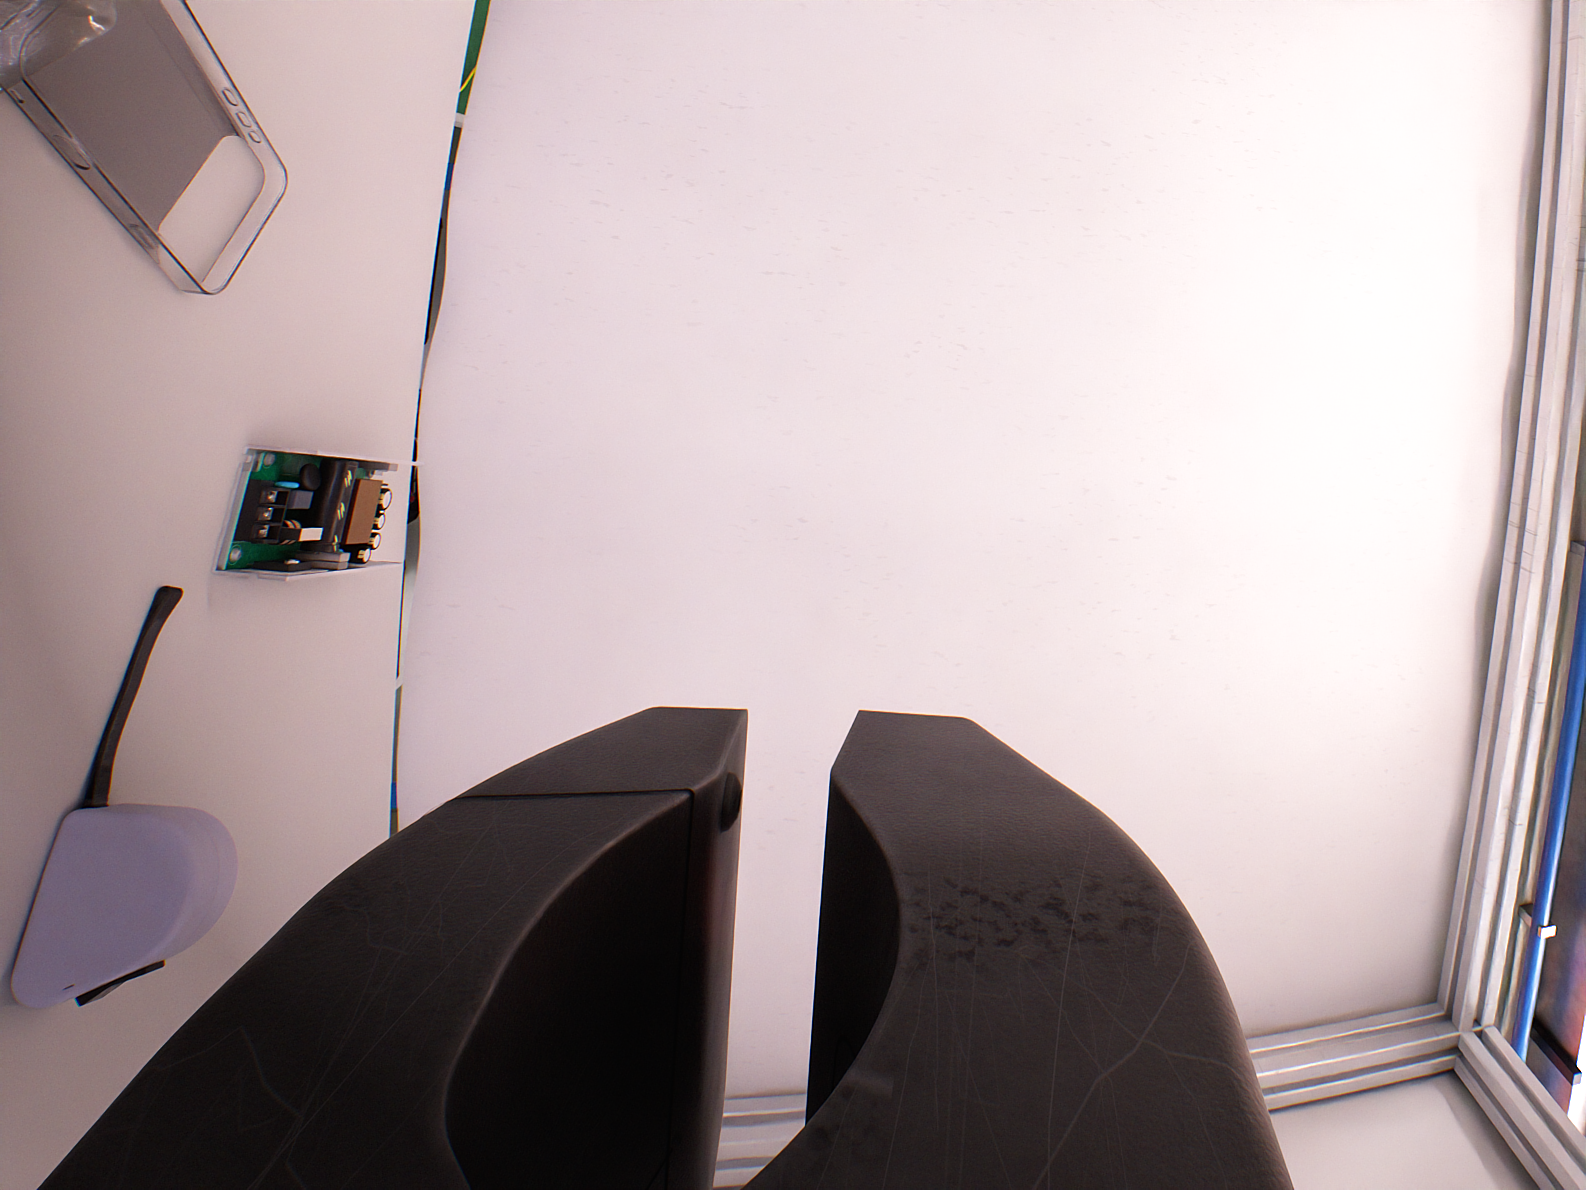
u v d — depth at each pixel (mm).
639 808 74
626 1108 69
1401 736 778
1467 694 801
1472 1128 681
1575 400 786
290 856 432
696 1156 80
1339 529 769
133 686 318
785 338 655
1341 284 777
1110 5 728
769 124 657
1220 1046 53
